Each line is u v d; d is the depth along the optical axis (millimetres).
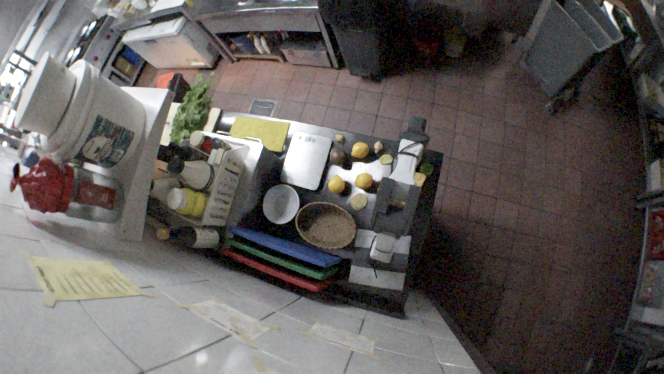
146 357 241
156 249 706
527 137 1715
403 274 900
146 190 696
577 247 1408
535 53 1520
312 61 2209
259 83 2414
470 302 1571
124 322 287
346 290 947
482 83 1903
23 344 111
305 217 1051
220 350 340
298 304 702
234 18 1813
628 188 1310
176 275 579
